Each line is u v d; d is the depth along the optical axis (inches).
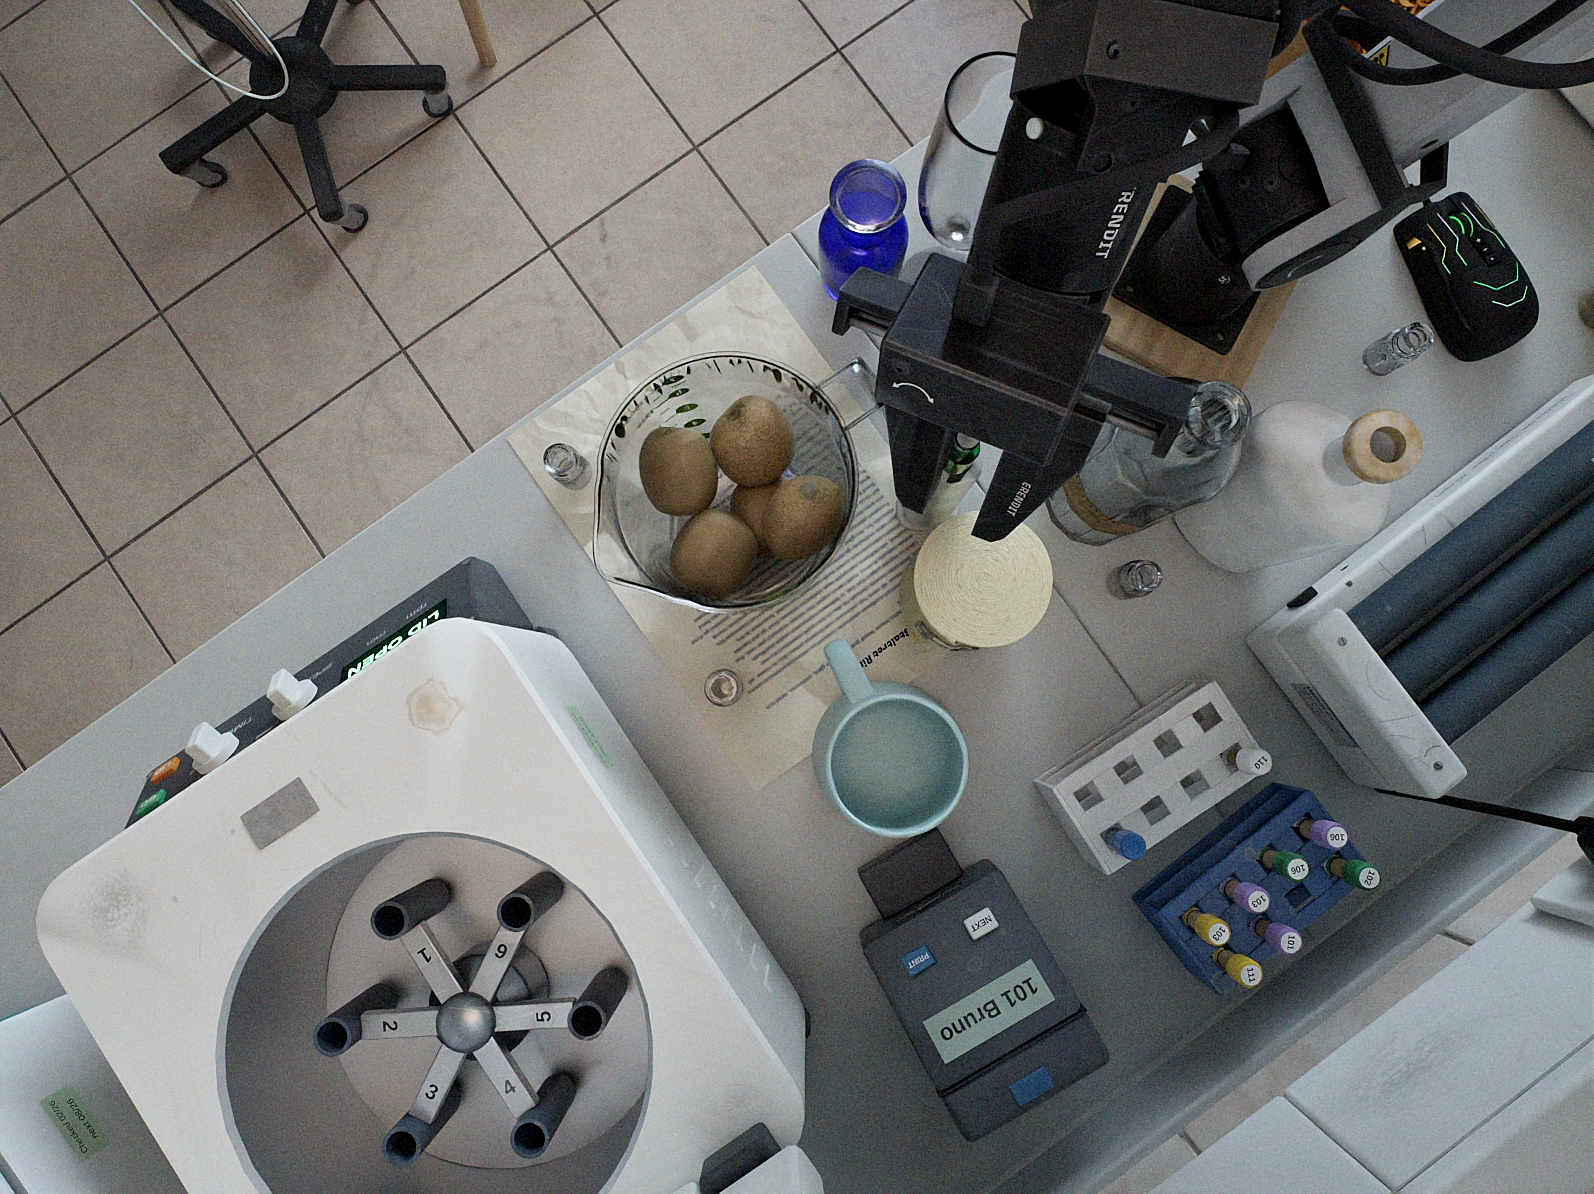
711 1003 18.33
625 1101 22.12
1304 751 25.17
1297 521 20.21
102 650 61.06
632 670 25.41
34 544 61.58
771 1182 16.16
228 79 63.88
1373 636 22.12
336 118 63.62
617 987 21.17
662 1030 18.30
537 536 25.69
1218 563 25.10
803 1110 18.29
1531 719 25.21
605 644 25.47
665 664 25.39
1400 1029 18.32
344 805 18.64
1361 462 17.87
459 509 25.75
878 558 25.57
